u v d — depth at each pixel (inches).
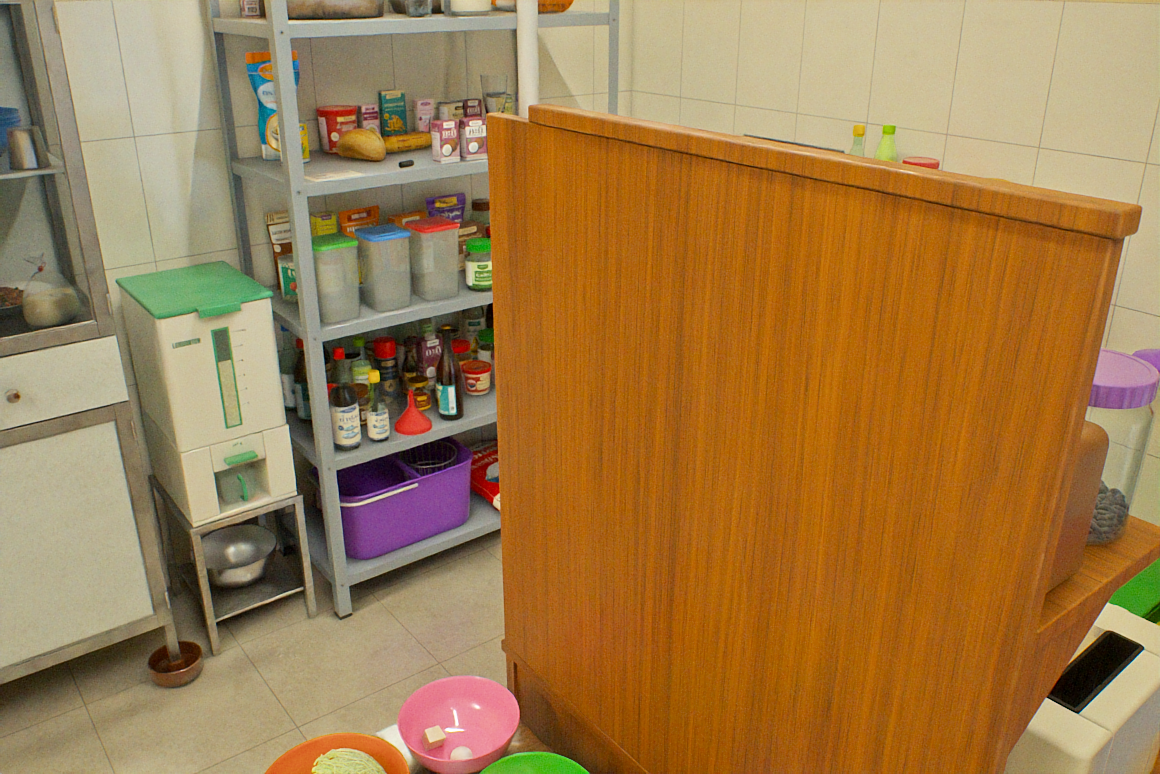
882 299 27.79
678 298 34.77
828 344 29.77
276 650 104.08
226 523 98.98
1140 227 85.37
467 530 116.92
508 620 51.67
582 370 40.64
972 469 26.74
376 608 111.03
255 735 92.39
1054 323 23.87
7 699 96.76
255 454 97.52
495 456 127.80
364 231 100.17
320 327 97.28
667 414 36.84
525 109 40.86
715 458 35.23
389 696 97.48
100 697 97.14
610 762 47.09
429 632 106.99
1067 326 23.62
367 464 118.58
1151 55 81.32
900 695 30.80
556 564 46.20
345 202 113.49
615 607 42.96
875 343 28.35
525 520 47.59
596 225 37.55
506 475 48.04
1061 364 23.98
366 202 115.12
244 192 105.89
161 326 89.22
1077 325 23.42
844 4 103.96
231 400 95.42
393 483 121.60
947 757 29.86
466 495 116.88
